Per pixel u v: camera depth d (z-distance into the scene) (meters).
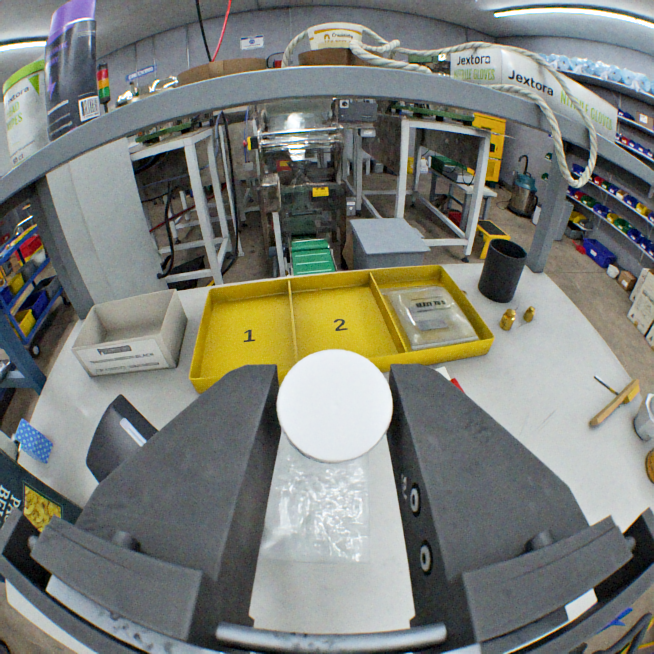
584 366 0.396
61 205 0.891
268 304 0.532
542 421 0.336
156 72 2.951
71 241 1.017
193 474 0.055
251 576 0.051
